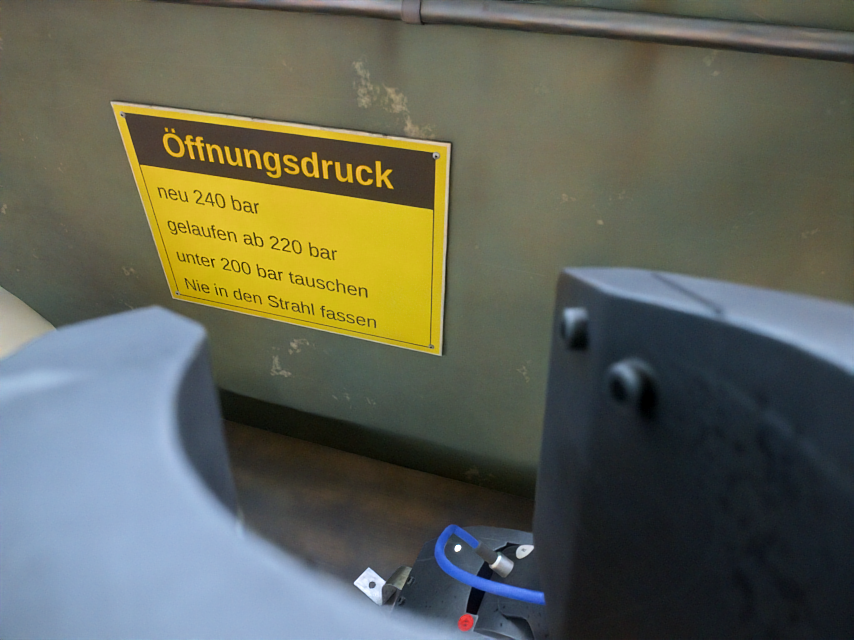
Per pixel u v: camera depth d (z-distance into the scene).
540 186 0.428
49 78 0.497
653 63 0.357
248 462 0.602
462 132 0.420
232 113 0.466
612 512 0.079
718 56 0.344
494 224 0.458
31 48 0.484
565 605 0.095
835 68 0.330
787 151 0.364
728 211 0.398
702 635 0.066
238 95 0.455
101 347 0.059
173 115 0.478
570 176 0.416
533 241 0.457
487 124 0.411
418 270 0.502
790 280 0.415
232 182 0.503
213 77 0.451
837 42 0.308
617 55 0.360
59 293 0.683
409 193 0.458
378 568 0.515
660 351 0.065
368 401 0.635
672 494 0.067
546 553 0.108
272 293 0.571
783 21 0.324
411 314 0.535
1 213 0.626
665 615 0.072
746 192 0.387
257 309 0.591
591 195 0.420
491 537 0.386
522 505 0.567
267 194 0.500
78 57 0.476
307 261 0.532
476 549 0.349
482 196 0.446
